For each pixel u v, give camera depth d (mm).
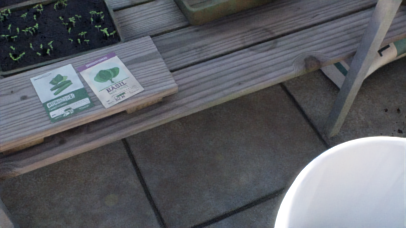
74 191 1085
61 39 912
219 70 945
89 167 1124
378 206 814
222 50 978
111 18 954
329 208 825
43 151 820
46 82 831
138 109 876
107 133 847
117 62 865
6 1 970
